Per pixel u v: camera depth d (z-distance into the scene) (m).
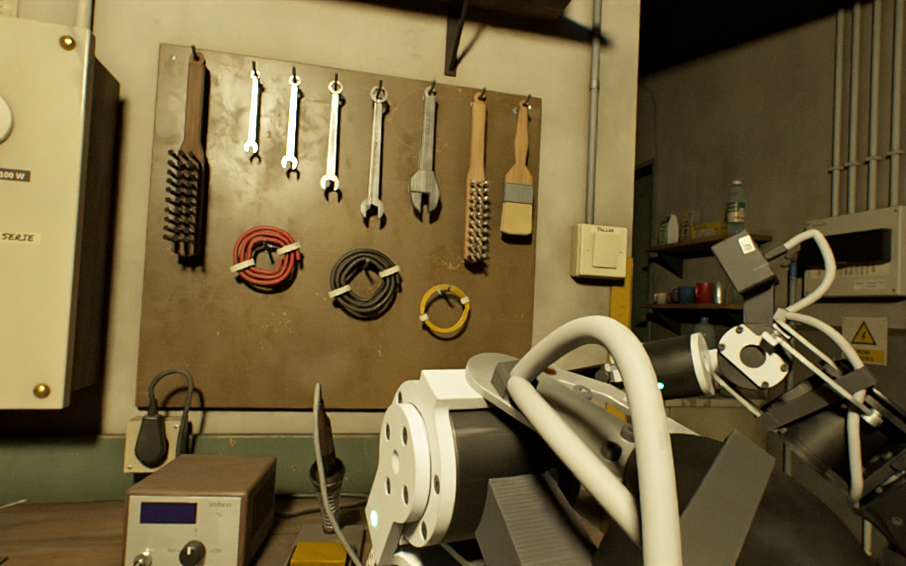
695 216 2.469
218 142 0.814
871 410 0.406
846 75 1.912
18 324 0.640
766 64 2.267
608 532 0.152
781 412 0.447
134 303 0.796
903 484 0.396
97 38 0.793
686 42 2.794
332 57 0.872
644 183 3.294
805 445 0.435
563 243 0.957
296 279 0.836
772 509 0.150
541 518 0.167
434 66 0.911
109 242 0.791
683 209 2.747
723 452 0.161
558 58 0.964
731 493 0.146
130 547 0.545
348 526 0.690
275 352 0.826
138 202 0.801
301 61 0.860
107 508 0.741
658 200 2.960
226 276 0.812
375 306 0.833
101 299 0.775
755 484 0.154
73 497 0.756
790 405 0.442
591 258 0.927
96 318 0.762
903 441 0.419
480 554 0.205
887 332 1.725
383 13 0.892
